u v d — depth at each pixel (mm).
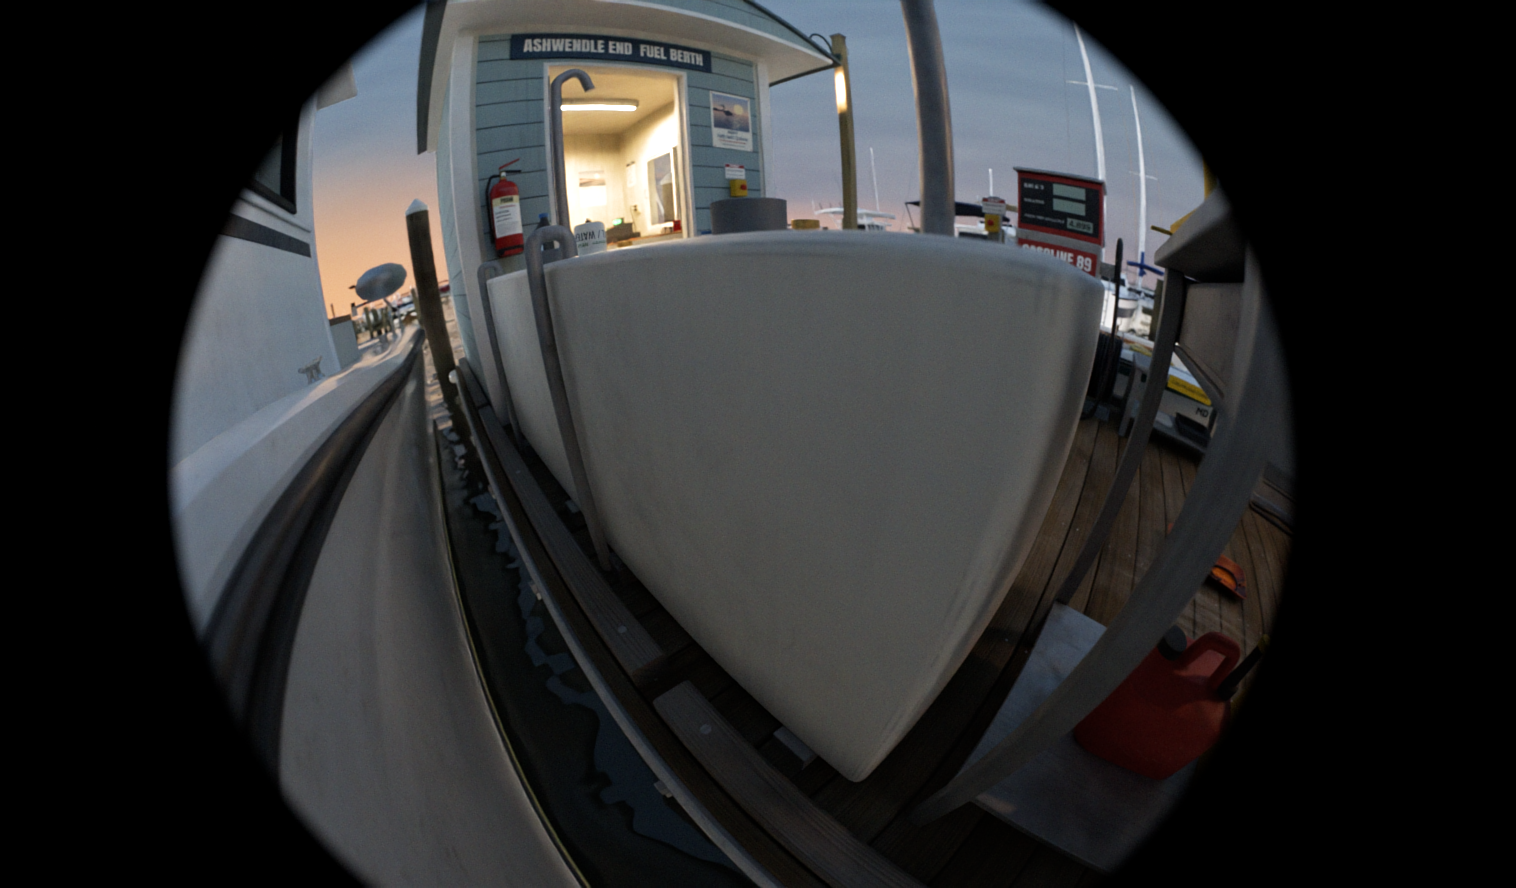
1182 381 1183
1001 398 191
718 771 552
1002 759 290
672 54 1584
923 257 195
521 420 1624
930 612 285
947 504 244
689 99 1834
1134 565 876
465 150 1274
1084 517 1099
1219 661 261
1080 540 1009
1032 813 326
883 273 218
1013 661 719
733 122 2079
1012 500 210
